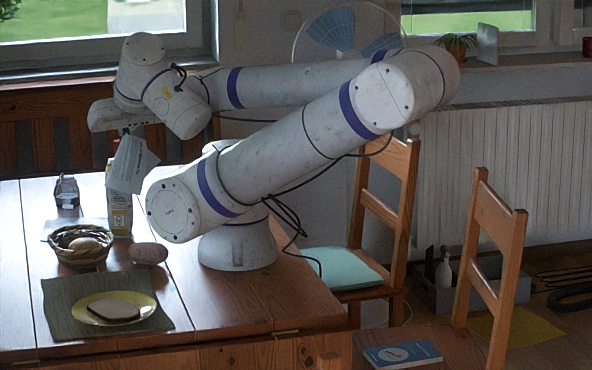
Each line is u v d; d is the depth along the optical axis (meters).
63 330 2.328
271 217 3.036
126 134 2.720
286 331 2.394
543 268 4.634
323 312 2.427
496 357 2.666
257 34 4.121
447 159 4.338
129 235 2.895
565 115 4.437
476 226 2.936
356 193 3.567
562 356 3.833
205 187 2.419
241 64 4.137
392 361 2.800
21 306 2.457
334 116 2.218
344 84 2.234
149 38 2.480
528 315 4.173
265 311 2.434
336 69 2.386
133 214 2.923
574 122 4.455
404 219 3.236
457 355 2.860
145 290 2.541
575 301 4.293
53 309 2.434
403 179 3.227
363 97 2.155
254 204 2.458
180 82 2.464
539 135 4.422
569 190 4.537
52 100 3.883
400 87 2.107
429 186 4.352
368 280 3.295
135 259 2.689
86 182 3.358
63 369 2.249
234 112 4.184
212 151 2.454
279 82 2.458
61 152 4.043
